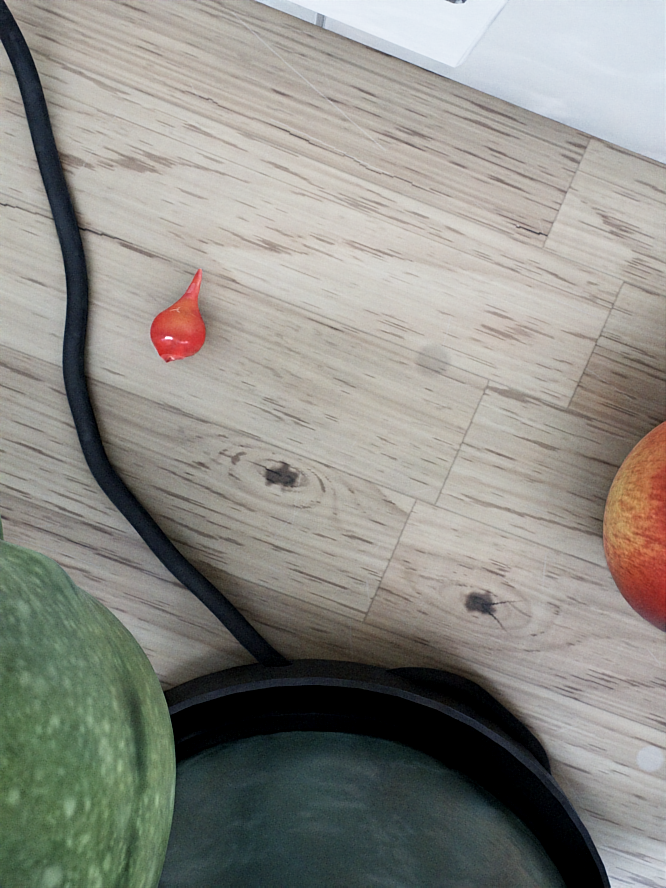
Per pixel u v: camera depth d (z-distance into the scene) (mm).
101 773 169
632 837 397
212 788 327
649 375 381
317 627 386
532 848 341
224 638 385
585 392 381
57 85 365
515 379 379
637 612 352
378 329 376
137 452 378
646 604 340
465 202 373
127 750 175
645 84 300
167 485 379
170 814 188
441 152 371
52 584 183
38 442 376
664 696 392
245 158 369
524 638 389
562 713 392
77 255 365
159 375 375
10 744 160
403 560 384
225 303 374
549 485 383
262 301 374
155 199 370
